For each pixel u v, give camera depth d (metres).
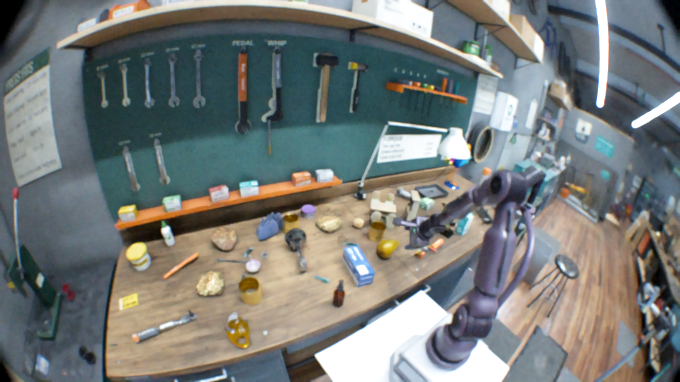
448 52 1.020
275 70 0.836
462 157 0.925
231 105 0.834
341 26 0.847
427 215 1.275
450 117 1.548
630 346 0.758
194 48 0.634
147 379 0.419
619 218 3.824
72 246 0.620
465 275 1.360
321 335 0.736
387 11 0.737
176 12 0.420
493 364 0.580
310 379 1.192
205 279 0.704
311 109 1.026
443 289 1.470
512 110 1.824
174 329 0.546
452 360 0.439
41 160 0.377
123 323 0.485
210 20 0.611
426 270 0.917
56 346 0.268
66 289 0.472
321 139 1.133
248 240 0.967
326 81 0.947
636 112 3.068
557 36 2.098
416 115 1.370
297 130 1.045
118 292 0.575
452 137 0.942
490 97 1.739
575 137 3.977
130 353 0.412
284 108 0.959
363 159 1.334
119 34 0.402
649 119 2.432
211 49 0.673
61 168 0.480
